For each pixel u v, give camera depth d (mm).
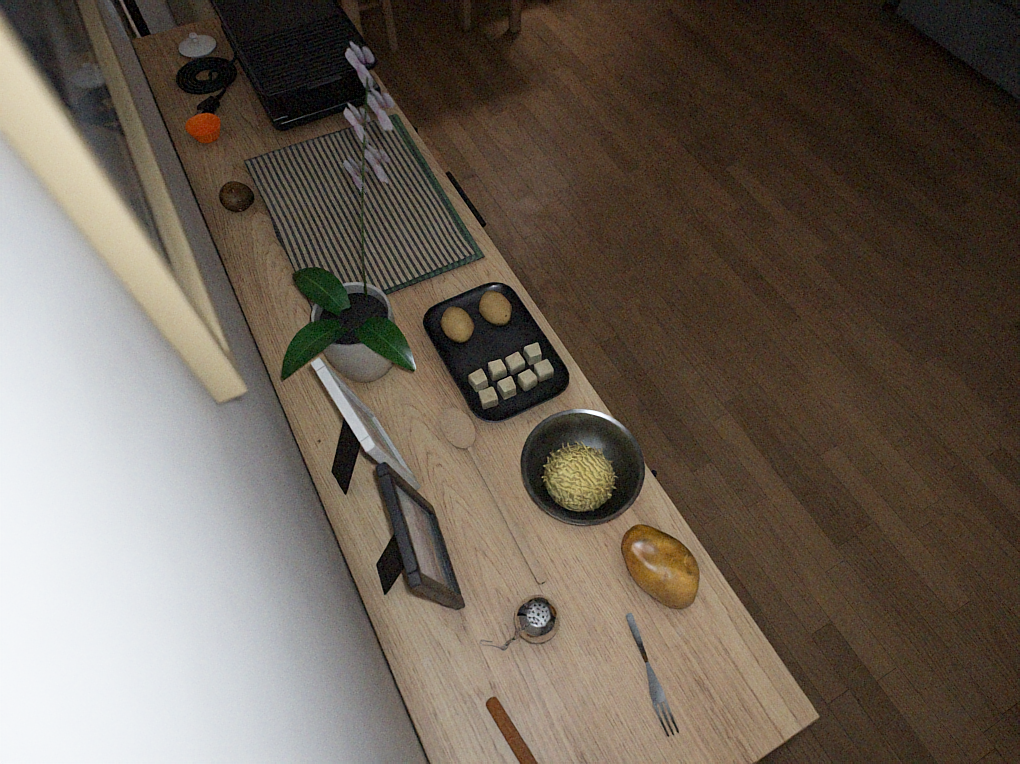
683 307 2114
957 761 1480
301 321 1100
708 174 2422
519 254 2220
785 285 2163
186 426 364
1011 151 2499
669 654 843
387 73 2704
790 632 1616
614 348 2032
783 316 2099
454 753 785
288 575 460
